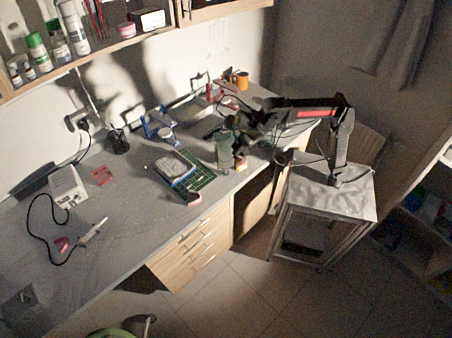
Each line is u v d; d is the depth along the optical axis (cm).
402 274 145.6
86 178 100.5
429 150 117.4
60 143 95.5
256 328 129.7
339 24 121.7
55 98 83.6
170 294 142.4
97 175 95.0
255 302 139.6
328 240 150.9
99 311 133.1
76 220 87.0
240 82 139.1
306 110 68.8
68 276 72.8
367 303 135.5
